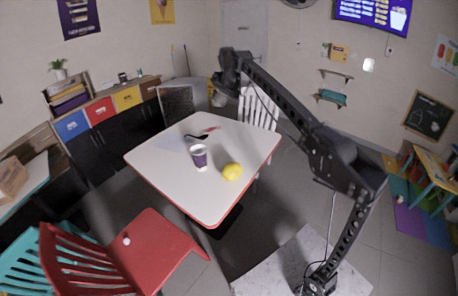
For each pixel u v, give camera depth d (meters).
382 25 0.994
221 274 0.920
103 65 1.406
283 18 1.772
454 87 0.722
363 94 1.723
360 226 0.206
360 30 1.285
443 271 0.452
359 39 1.362
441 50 0.666
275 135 0.917
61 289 0.201
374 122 1.802
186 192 0.603
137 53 1.709
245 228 1.203
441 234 0.714
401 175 1.486
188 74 2.633
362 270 0.792
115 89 1.368
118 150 1.614
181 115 1.780
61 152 1.293
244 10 1.979
